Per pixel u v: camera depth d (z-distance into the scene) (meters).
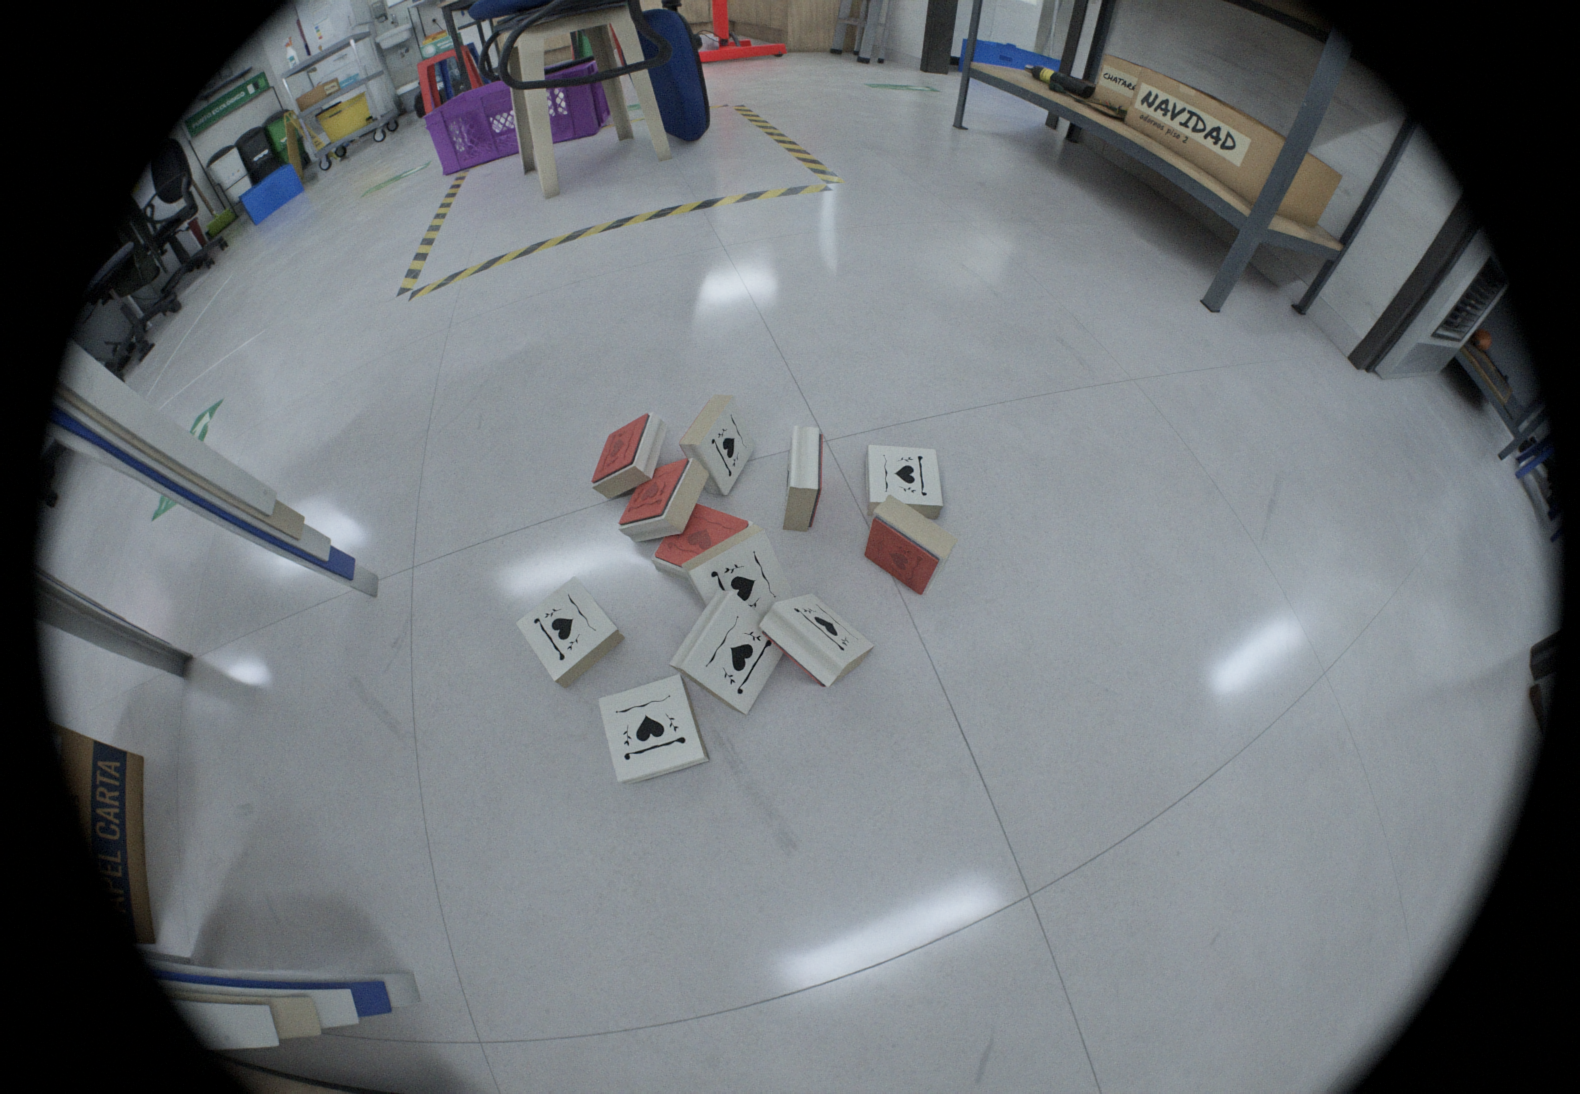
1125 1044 0.287
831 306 0.728
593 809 0.405
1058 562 0.524
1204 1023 0.282
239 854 0.328
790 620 0.412
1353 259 0.696
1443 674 0.430
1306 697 0.438
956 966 0.343
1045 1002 0.320
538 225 0.920
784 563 0.520
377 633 0.474
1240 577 0.516
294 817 0.365
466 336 0.722
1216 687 0.452
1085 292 0.794
